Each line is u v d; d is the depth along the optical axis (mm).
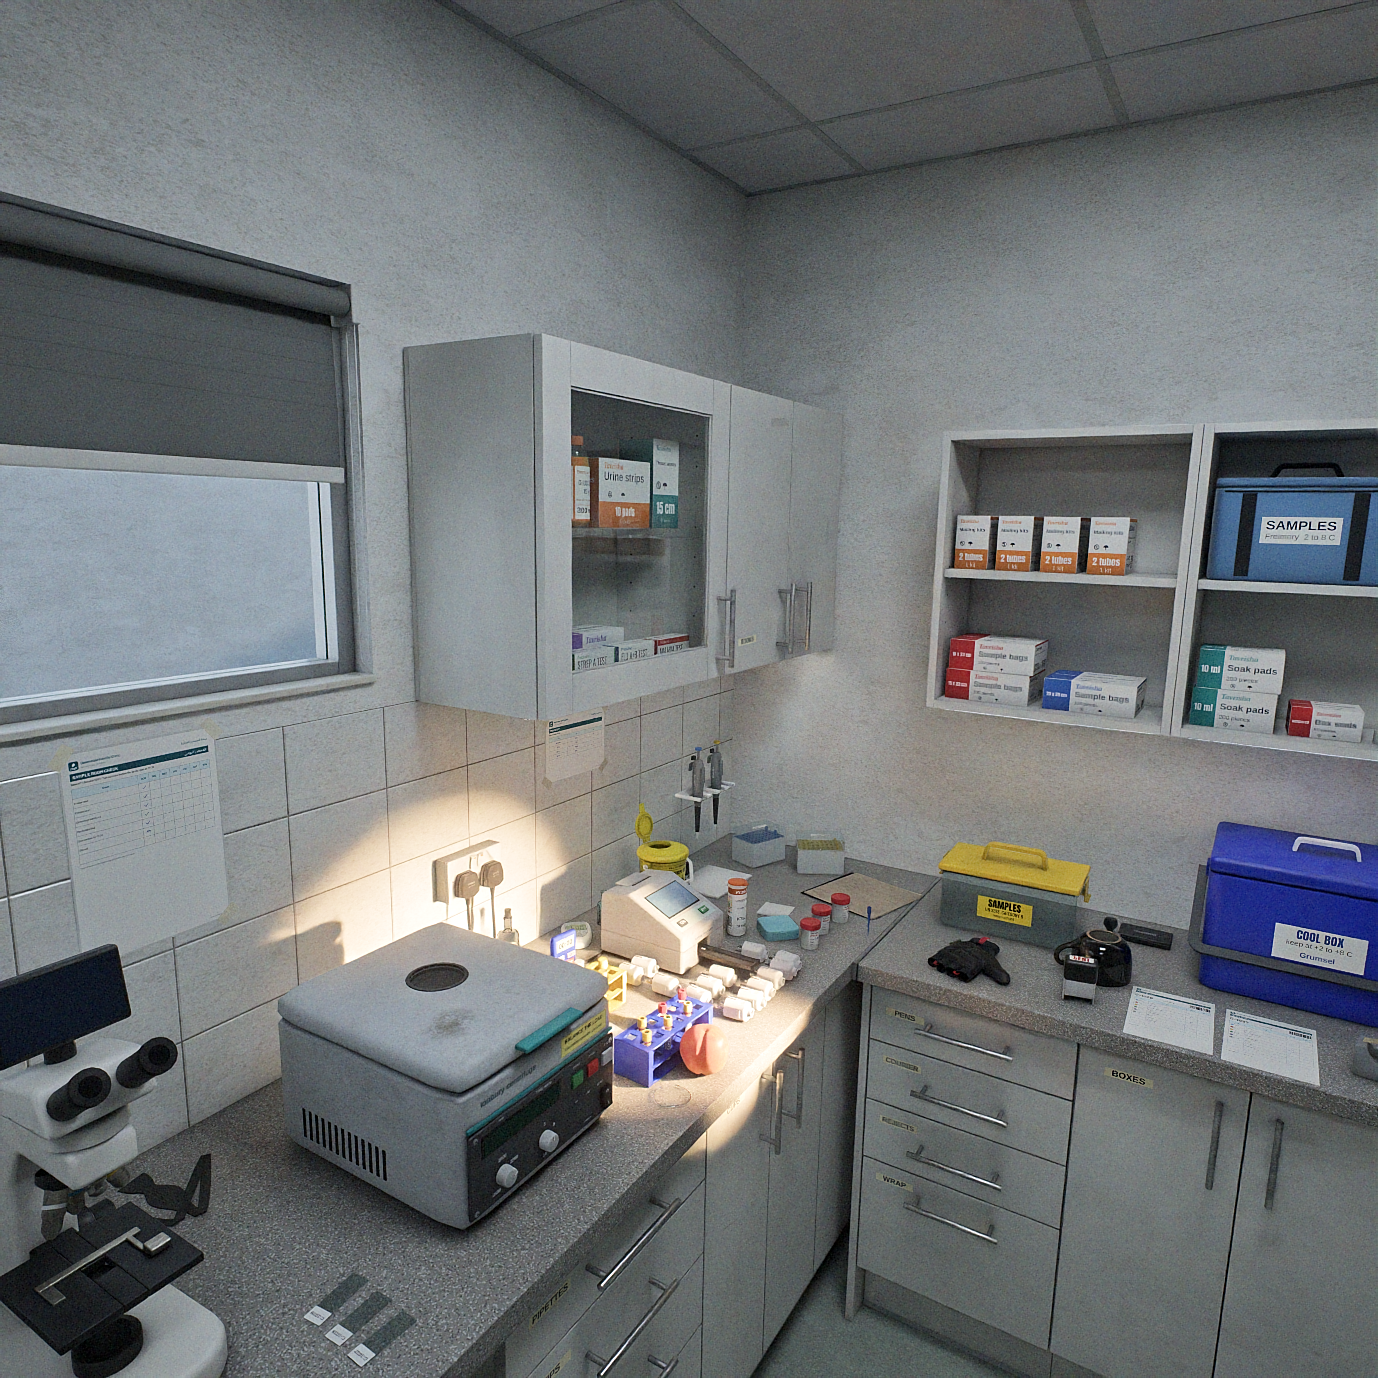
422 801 1775
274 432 1462
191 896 1401
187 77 1270
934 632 2161
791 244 2490
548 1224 1254
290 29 1387
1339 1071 1646
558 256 1930
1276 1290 1709
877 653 2528
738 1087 1599
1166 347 2076
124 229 1247
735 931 2135
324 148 1455
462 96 1673
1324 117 1877
